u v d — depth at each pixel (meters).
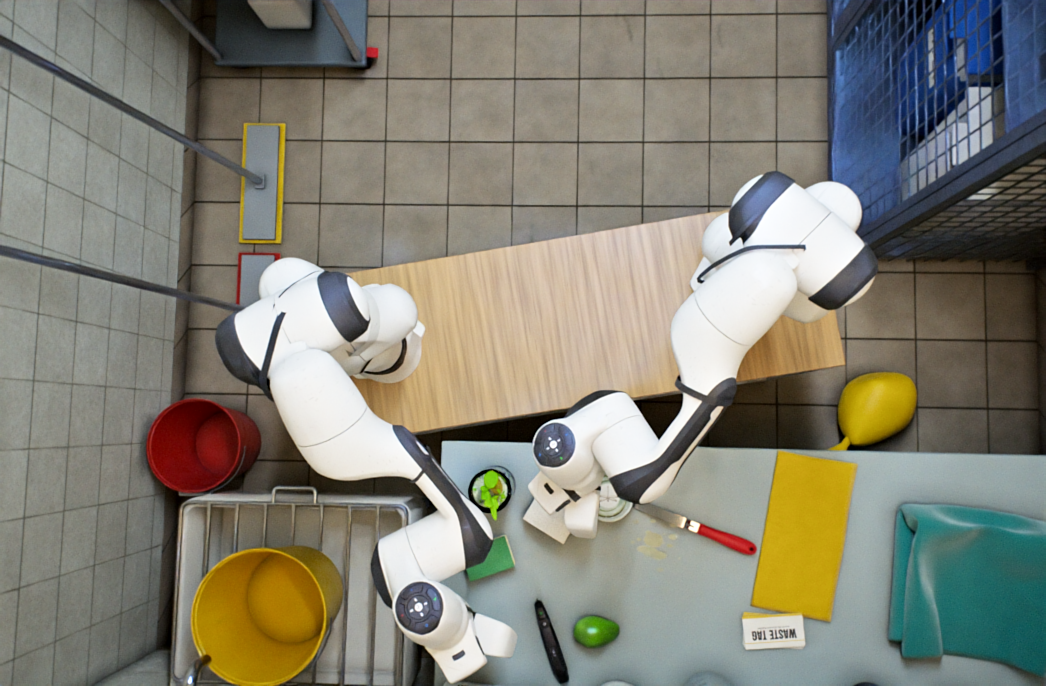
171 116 2.567
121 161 2.286
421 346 1.895
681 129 2.659
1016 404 2.535
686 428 1.222
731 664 1.640
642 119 2.668
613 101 2.678
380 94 2.720
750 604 1.647
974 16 2.066
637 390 1.861
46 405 1.974
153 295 2.469
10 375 1.845
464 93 2.706
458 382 1.884
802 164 2.629
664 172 2.650
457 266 1.906
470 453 1.700
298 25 2.580
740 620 1.646
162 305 2.524
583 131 2.675
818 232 1.157
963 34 2.064
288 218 2.702
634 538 1.669
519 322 1.888
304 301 1.188
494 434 2.609
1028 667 1.570
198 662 1.539
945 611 1.617
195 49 2.718
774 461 1.667
